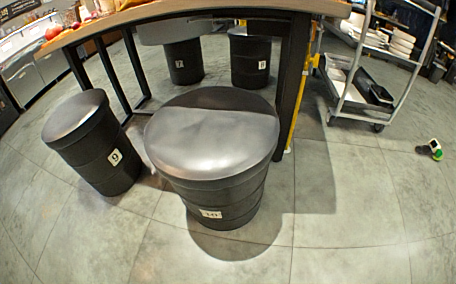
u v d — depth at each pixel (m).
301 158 0.876
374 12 1.734
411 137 0.943
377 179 0.750
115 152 0.647
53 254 0.477
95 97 0.550
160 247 0.591
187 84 1.434
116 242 0.586
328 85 0.987
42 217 0.598
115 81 0.922
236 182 0.346
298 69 0.497
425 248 0.443
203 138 0.375
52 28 0.414
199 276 0.520
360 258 0.508
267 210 0.699
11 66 1.127
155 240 0.610
